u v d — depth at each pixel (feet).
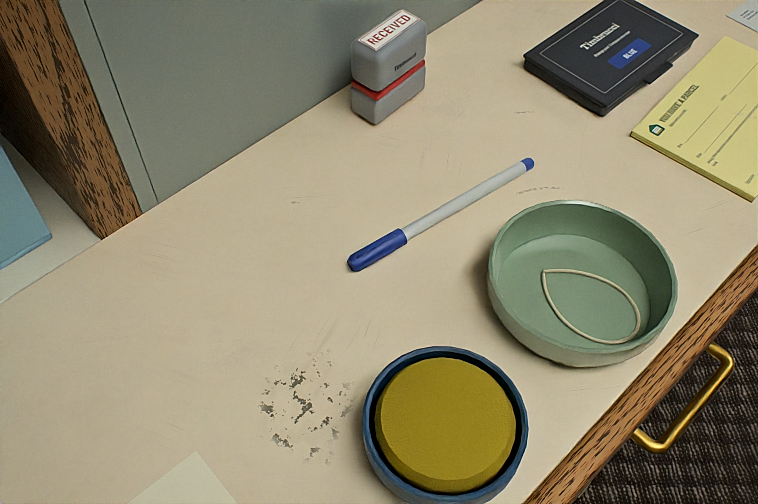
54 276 1.429
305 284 1.425
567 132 1.680
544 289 1.402
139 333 1.356
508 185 1.582
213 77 1.441
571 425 1.259
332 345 1.346
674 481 4.130
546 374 1.316
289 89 1.626
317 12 1.543
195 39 1.352
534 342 1.275
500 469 1.198
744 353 4.618
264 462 1.214
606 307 1.385
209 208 1.535
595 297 1.398
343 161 1.618
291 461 1.216
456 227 1.512
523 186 1.581
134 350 1.335
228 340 1.350
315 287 1.421
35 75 1.162
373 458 1.119
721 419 4.354
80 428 1.246
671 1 1.980
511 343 1.352
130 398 1.279
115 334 1.354
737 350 4.630
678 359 1.336
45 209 1.529
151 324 1.368
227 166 1.606
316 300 1.403
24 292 1.407
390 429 1.132
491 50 1.850
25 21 1.097
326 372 1.313
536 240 1.478
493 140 1.662
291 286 1.422
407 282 1.430
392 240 1.446
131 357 1.327
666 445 1.599
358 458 1.220
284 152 1.633
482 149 1.645
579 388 1.300
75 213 1.524
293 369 1.316
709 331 1.374
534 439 1.243
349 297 1.408
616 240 1.456
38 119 1.240
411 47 1.588
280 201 1.548
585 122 1.700
